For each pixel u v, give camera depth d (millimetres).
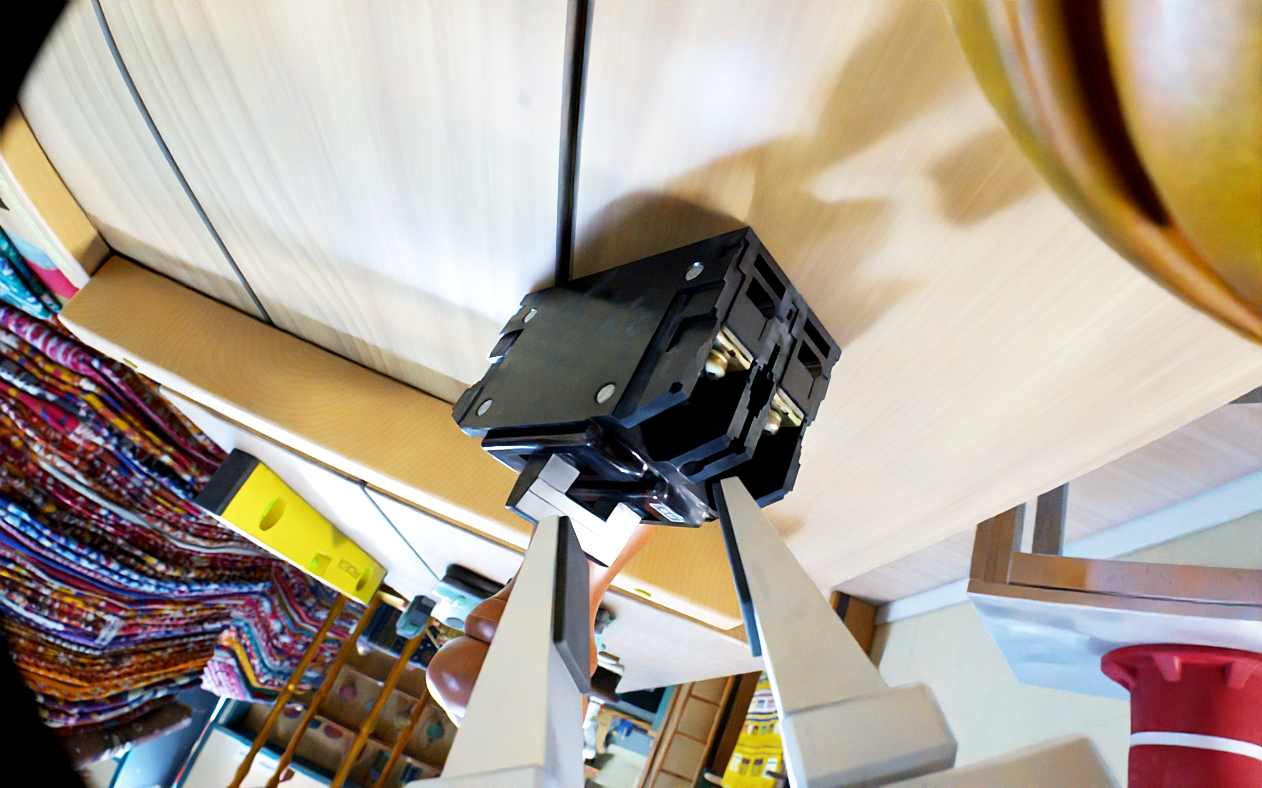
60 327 926
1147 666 619
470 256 210
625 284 176
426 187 187
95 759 1144
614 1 119
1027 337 157
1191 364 144
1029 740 1693
